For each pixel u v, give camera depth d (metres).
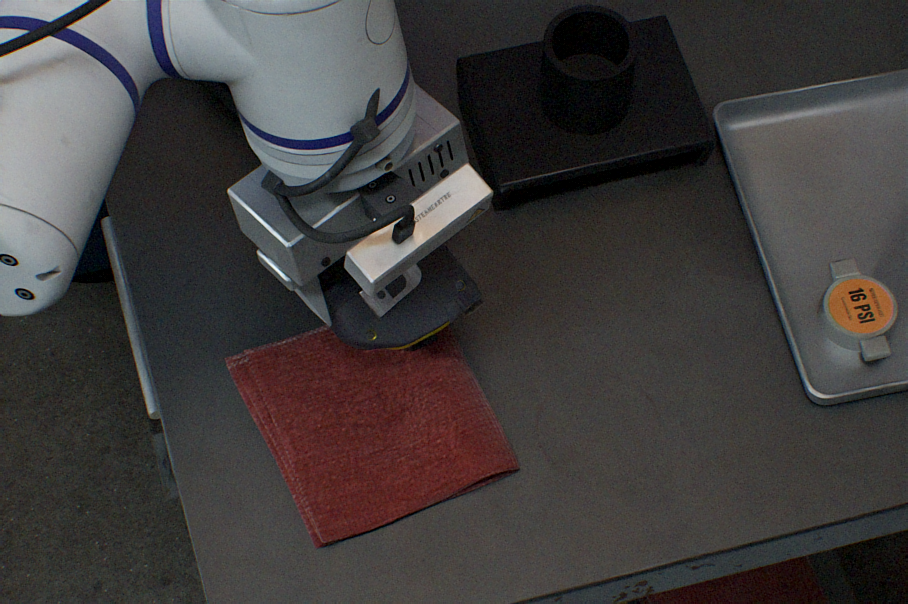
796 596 2.170
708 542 1.535
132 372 2.608
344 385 1.582
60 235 1.242
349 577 1.517
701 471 1.561
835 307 1.606
